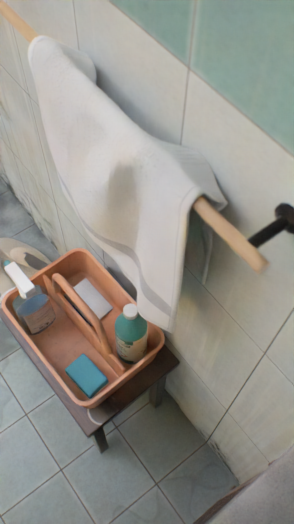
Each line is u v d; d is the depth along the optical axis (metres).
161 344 1.127
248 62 0.483
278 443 0.994
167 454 1.490
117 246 0.893
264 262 0.523
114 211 0.750
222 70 0.521
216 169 0.635
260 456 1.139
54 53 0.673
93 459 1.480
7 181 1.903
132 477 1.457
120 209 0.738
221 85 0.536
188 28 0.530
